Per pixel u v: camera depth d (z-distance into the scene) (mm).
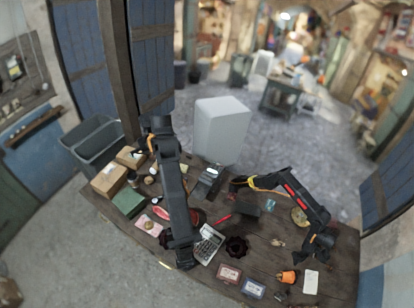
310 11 9062
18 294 782
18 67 790
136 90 1032
